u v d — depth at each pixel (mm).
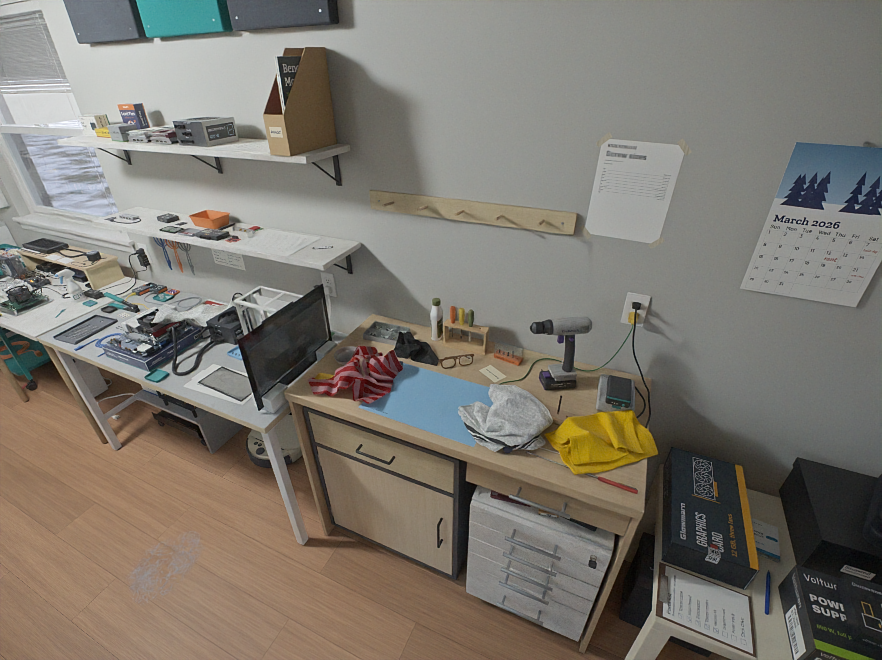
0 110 2634
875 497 1167
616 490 1108
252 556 1836
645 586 1445
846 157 994
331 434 1540
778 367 1301
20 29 1991
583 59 1127
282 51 1470
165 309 1892
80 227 2620
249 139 1673
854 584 1016
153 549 1862
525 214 1384
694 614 1108
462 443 1254
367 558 1826
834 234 1076
